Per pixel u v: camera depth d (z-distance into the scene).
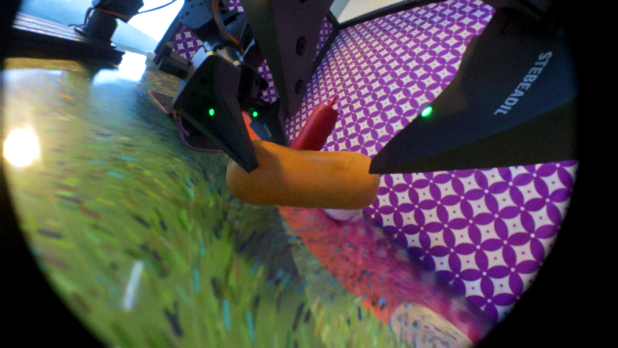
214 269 0.064
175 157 0.139
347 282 0.097
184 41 0.586
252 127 0.179
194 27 0.149
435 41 0.360
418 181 0.273
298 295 0.071
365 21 0.736
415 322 0.057
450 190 0.210
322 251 0.129
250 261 0.083
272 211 0.157
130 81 0.209
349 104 0.573
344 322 0.057
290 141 0.780
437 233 0.191
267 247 0.104
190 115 0.097
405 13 0.511
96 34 0.160
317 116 0.240
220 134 0.101
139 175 0.088
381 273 0.122
